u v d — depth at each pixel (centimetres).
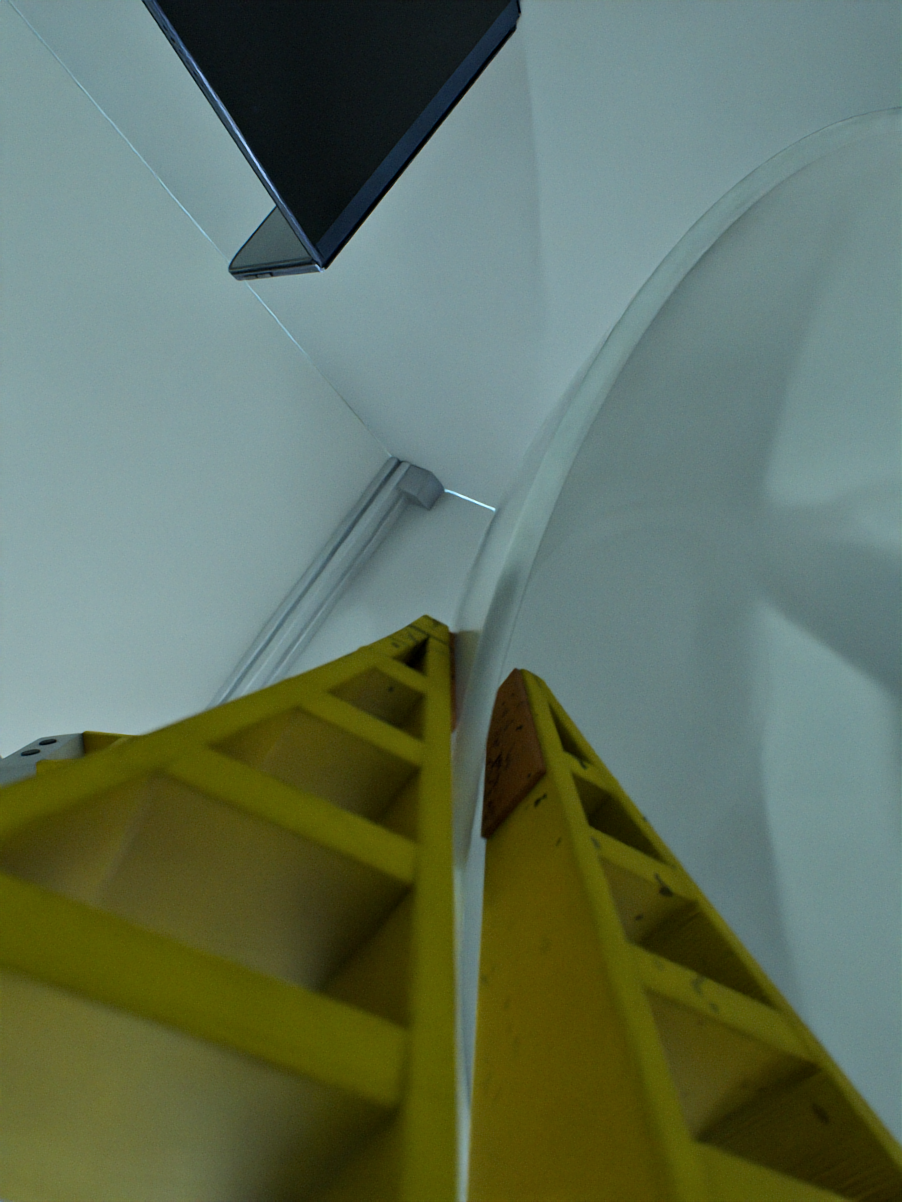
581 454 14.8
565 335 35.7
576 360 37.2
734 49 18.6
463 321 40.9
